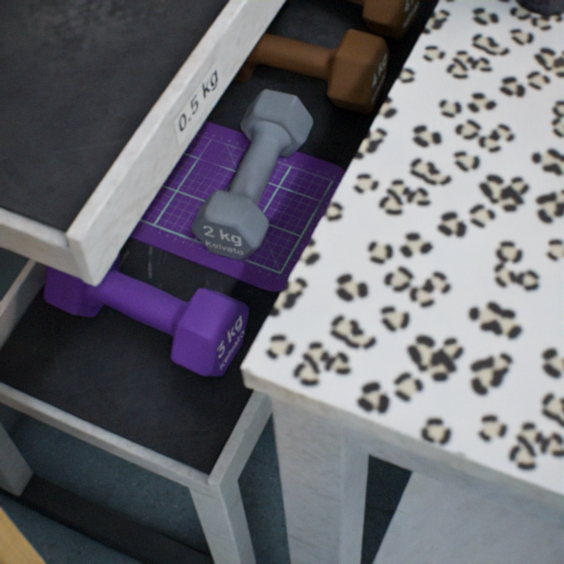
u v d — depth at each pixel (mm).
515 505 570
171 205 1080
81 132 692
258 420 947
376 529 1326
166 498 1362
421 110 660
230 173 1101
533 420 533
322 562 823
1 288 1286
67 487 1374
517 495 558
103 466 1391
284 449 655
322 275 590
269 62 1146
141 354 983
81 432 949
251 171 1036
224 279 1028
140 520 1345
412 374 552
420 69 681
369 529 1326
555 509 551
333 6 1252
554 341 560
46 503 1320
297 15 1245
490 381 547
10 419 1397
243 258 1025
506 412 537
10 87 721
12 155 683
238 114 1154
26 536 1335
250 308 1008
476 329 566
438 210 614
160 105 684
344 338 566
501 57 686
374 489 1358
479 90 669
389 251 598
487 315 571
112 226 659
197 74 705
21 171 675
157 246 1050
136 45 738
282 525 1334
